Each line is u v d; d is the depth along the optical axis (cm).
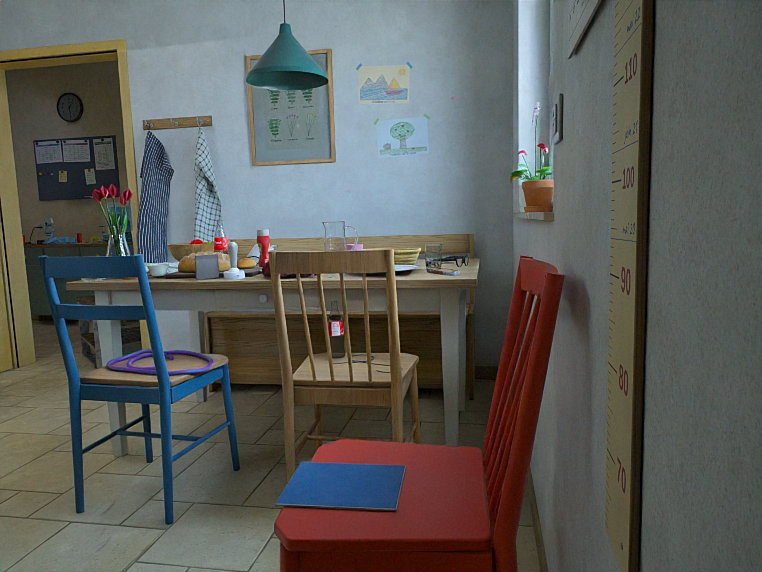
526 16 248.7
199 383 198.4
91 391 189.4
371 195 331.7
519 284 117.3
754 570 31.1
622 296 56.5
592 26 77.2
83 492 192.4
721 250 35.2
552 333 83.4
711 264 36.8
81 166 560.2
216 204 348.8
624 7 54.8
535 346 83.9
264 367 317.4
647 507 52.1
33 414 294.2
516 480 86.1
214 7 334.8
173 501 198.1
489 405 286.8
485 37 309.3
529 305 110.6
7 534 179.7
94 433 264.7
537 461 169.5
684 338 42.0
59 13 353.4
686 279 41.4
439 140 320.7
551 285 82.2
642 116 49.7
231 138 343.0
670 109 44.8
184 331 365.1
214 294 220.1
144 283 170.1
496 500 96.8
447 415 208.2
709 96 36.9
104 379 189.2
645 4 48.6
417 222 328.8
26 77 560.5
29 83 560.8
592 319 78.8
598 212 74.0
